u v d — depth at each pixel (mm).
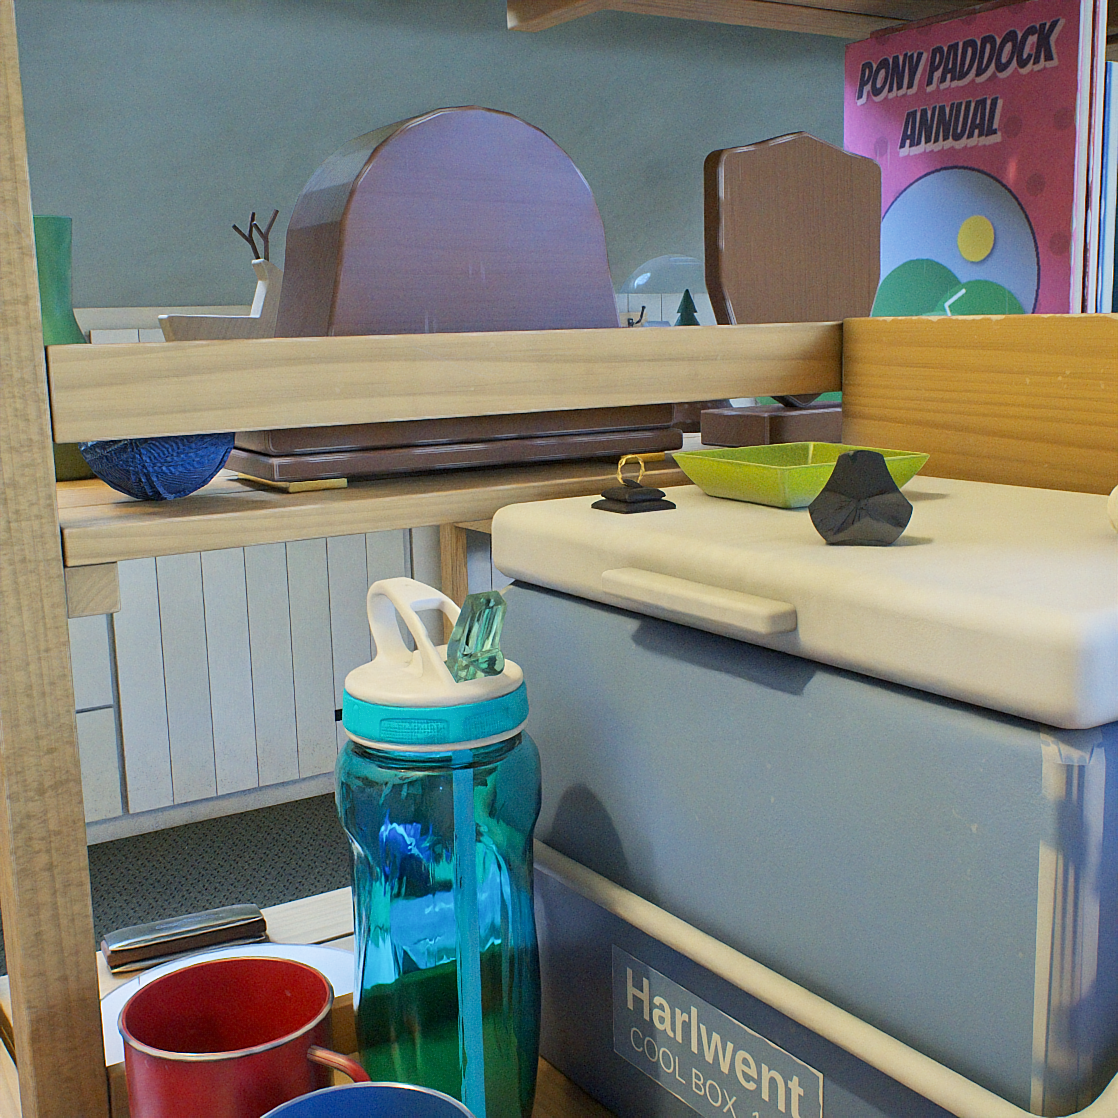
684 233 3407
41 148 2416
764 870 512
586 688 599
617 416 773
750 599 492
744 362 766
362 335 692
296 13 2314
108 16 2191
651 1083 591
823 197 869
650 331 729
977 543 513
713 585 518
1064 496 633
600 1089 627
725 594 502
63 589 581
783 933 507
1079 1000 407
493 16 2474
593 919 615
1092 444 668
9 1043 837
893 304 1077
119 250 2751
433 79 2579
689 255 3518
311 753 3273
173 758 3091
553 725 625
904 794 448
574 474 734
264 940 927
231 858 2941
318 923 951
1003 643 407
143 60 2301
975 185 1001
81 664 2954
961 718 429
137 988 825
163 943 894
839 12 1065
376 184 685
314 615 3231
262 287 857
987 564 471
